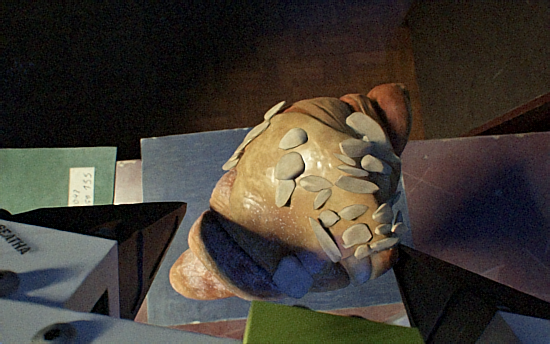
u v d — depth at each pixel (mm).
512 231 355
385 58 1199
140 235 89
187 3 1257
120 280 79
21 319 50
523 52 639
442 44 935
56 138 1185
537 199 360
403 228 109
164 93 1201
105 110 1197
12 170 380
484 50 754
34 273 60
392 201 131
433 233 357
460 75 857
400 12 1226
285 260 113
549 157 367
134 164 378
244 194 121
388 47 1205
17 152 383
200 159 376
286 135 110
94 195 372
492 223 357
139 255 92
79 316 53
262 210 118
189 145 379
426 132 1073
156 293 353
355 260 113
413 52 1127
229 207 128
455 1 857
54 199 373
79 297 60
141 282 97
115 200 372
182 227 364
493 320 76
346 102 146
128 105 1197
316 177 104
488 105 753
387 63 1196
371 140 122
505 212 358
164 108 1192
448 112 928
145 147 380
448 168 368
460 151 370
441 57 946
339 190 103
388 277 350
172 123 1182
